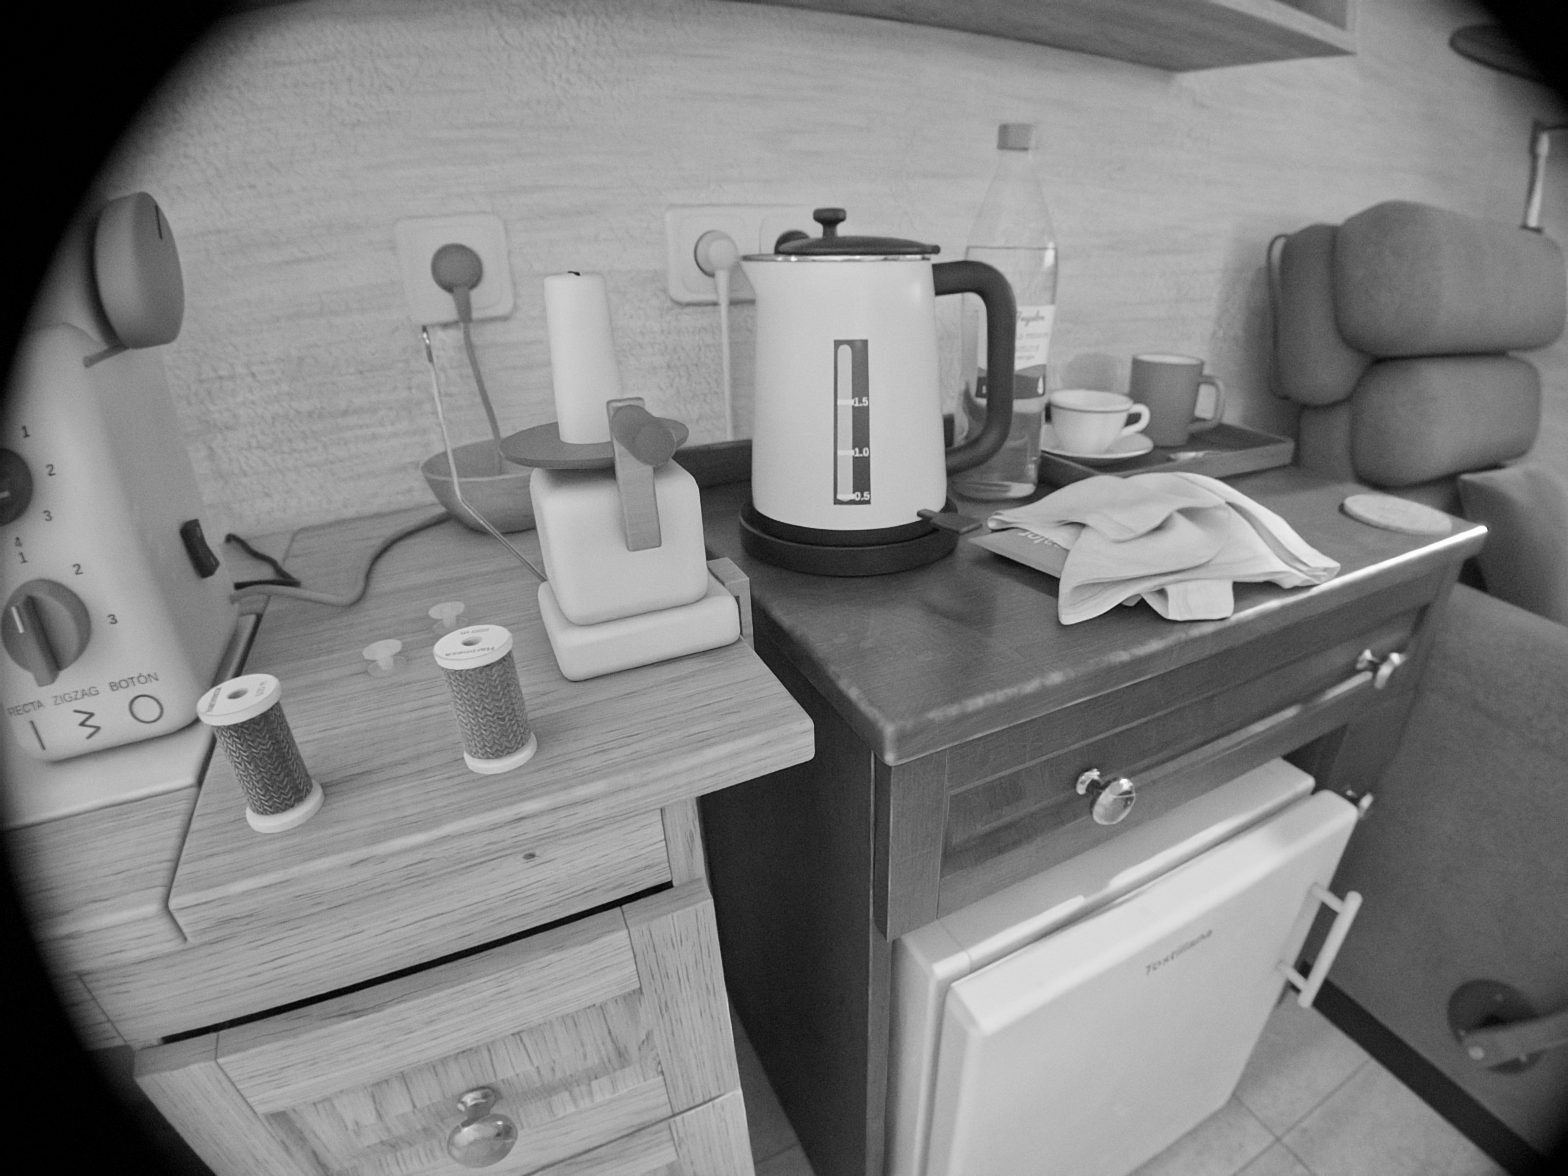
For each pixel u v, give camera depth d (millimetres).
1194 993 637
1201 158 900
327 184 525
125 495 294
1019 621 488
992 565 570
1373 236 809
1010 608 505
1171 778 562
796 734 353
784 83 651
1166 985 596
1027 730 455
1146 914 561
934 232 780
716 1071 445
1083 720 478
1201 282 984
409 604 467
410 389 614
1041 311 629
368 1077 328
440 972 340
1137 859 613
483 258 592
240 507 584
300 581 474
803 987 679
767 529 577
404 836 284
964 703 405
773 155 674
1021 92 758
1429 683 780
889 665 439
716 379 737
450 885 330
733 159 660
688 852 388
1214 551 525
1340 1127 861
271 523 601
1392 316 820
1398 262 795
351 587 491
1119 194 866
